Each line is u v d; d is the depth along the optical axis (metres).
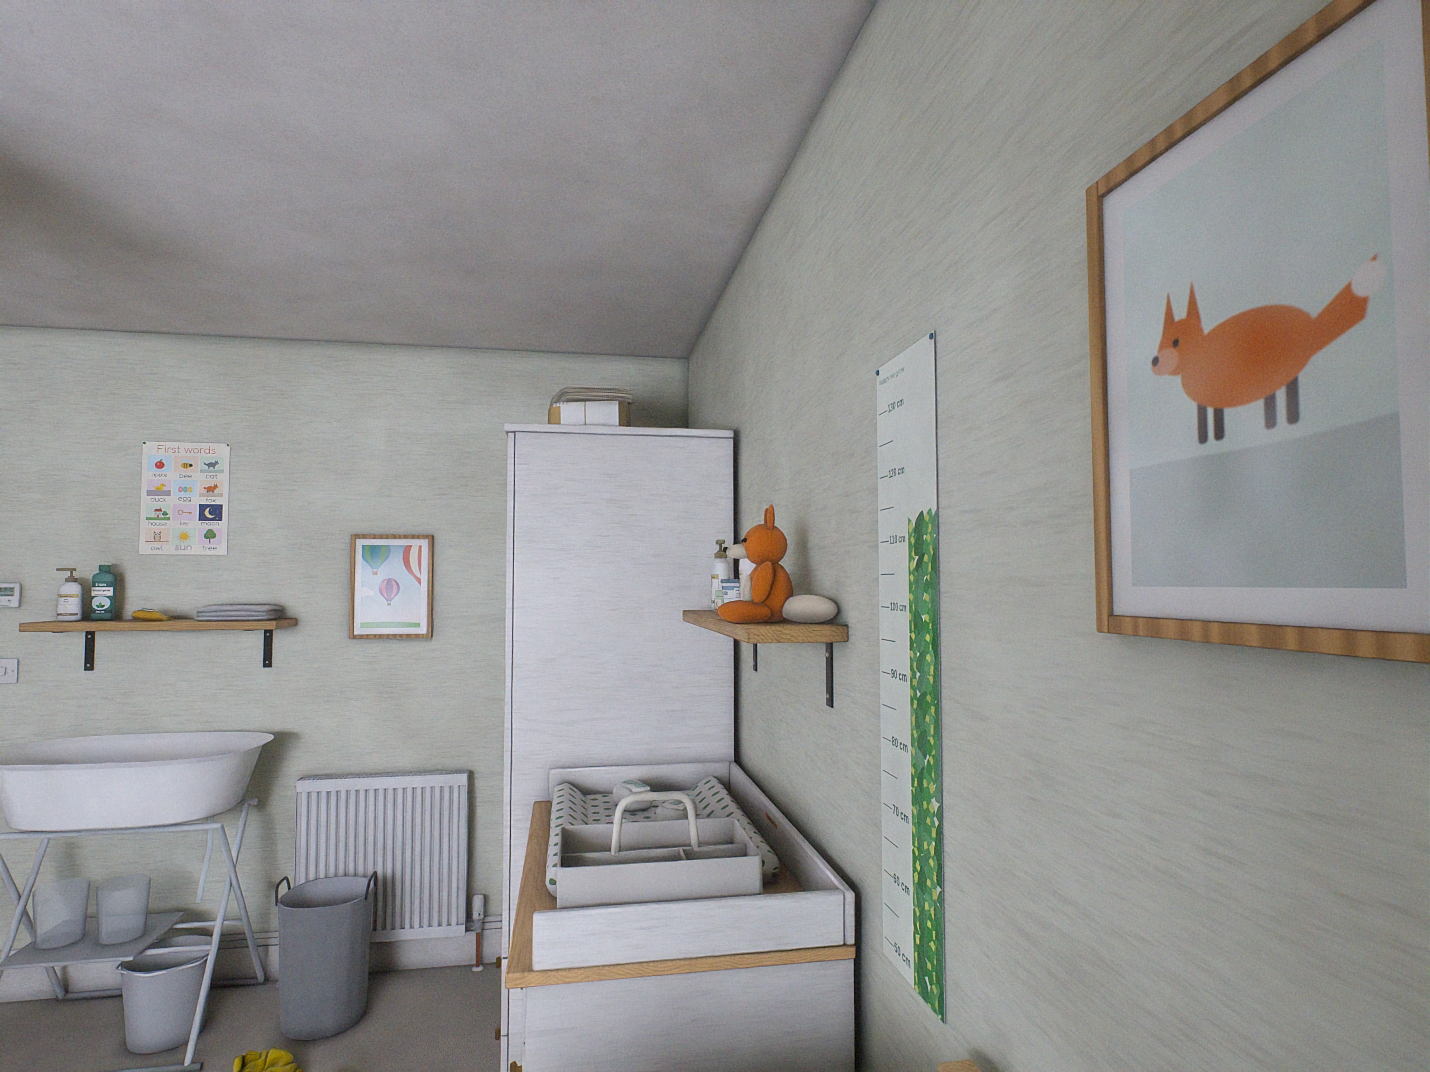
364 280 2.439
